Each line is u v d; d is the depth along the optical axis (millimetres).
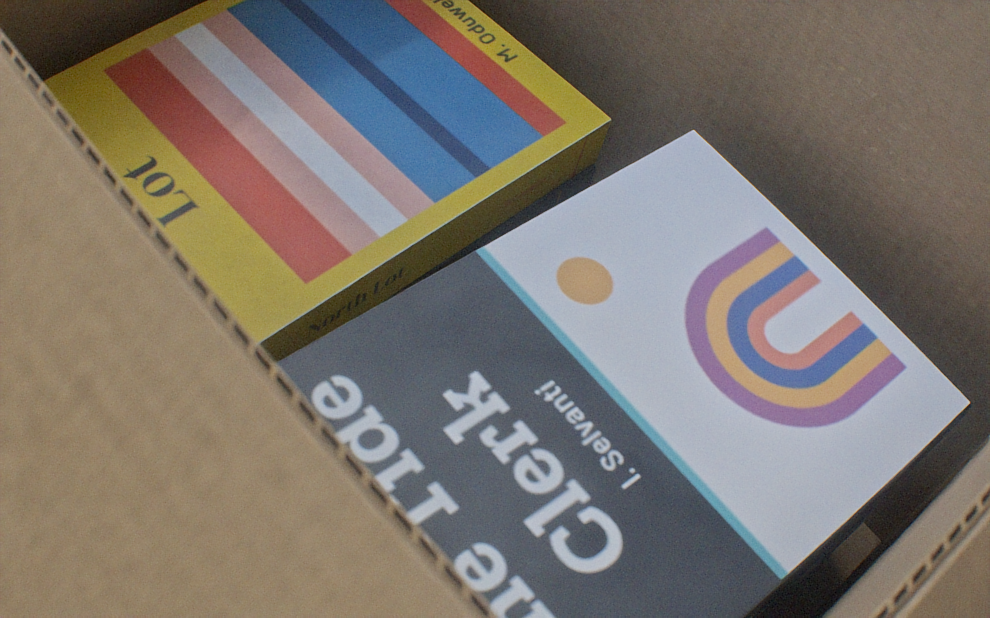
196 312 247
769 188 546
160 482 241
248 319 464
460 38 573
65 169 263
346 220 499
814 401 453
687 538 410
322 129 525
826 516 425
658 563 403
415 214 507
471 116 545
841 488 433
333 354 427
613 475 419
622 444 427
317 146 519
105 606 239
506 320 448
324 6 569
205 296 249
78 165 262
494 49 572
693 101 556
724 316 468
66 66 555
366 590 226
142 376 247
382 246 495
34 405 253
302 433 235
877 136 484
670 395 442
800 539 418
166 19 583
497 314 449
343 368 424
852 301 484
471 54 568
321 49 552
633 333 455
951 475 517
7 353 257
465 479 408
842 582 582
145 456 243
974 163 453
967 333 496
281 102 530
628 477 420
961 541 249
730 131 547
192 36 543
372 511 228
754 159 545
